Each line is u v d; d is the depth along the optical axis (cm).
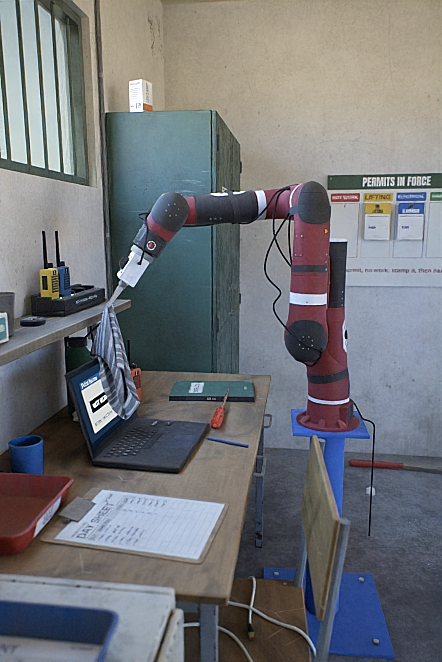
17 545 102.5
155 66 297.1
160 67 307.4
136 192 226.7
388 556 233.1
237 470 139.2
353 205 312.5
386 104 302.2
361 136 306.9
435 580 217.7
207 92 313.7
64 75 210.3
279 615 131.6
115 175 226.6
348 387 181.3
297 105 308.5
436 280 313.9
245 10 303.3
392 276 316.8
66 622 77.3
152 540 107.4
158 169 223.7
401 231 308.7
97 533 110.0
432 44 294.0
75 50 204.6
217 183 224.1
